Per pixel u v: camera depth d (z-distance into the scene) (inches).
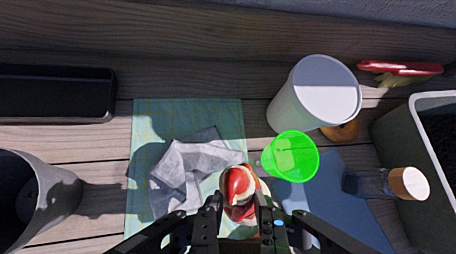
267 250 2.64
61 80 12.54
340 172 14.56
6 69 11.52
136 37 12.51
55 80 12.46
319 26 13.04
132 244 3.27
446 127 17.35
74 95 12.41
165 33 12.40
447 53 18.05
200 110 13.92
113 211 10.97
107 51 13.56
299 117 10.80
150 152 12.34
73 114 12.04
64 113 11.95
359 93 10.64
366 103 17.41
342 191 14.12
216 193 5.87
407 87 19.05
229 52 14.92
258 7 12.34
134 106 13.05
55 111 11.89
